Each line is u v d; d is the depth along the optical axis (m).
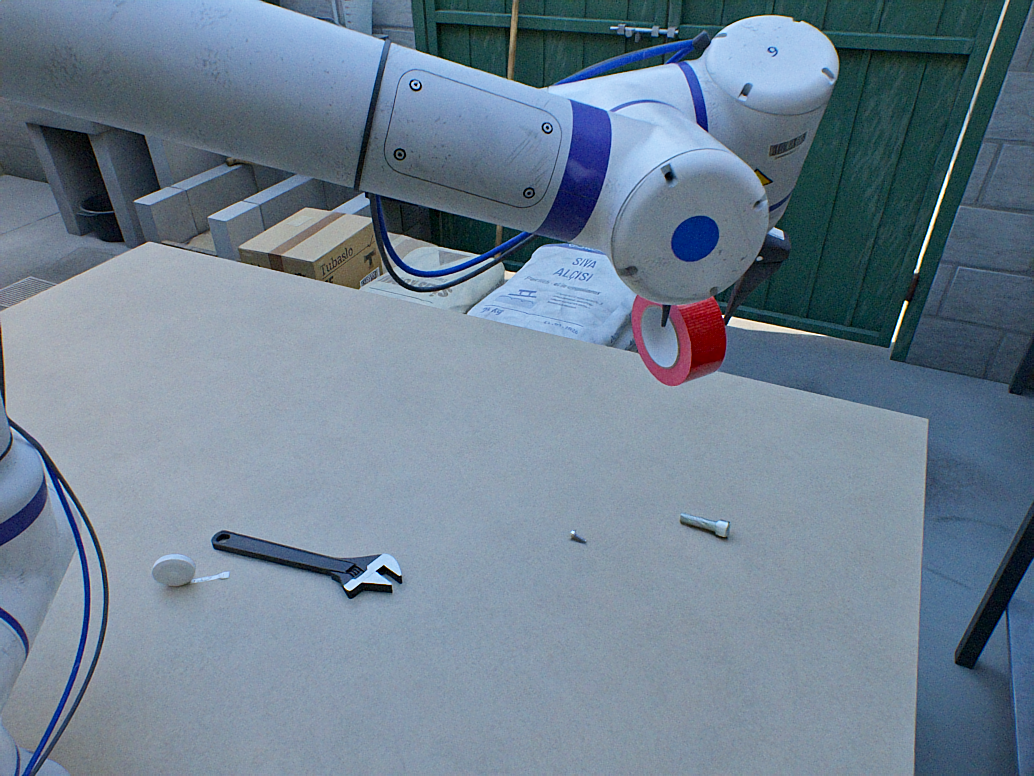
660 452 1.263
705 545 1.090
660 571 1.052
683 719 0.871
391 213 3.163
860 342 2.770
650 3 2.525
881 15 2.260
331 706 0.894
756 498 1.168
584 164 0.447
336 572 1.042
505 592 1.027
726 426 1.318
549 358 1.512
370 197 0.529
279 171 3.621
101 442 1.318
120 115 0.403
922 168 2.419
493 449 1.279
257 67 0.394
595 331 2.018
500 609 1.004
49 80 0.384
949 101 2.295
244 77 0.394
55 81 0.385
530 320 2.053
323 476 1.231
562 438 1.300
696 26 2.468
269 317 1.674
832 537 1.099
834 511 1.142
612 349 1.535
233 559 1.087
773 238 0.746
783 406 1.363
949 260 2.490
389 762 0.837
